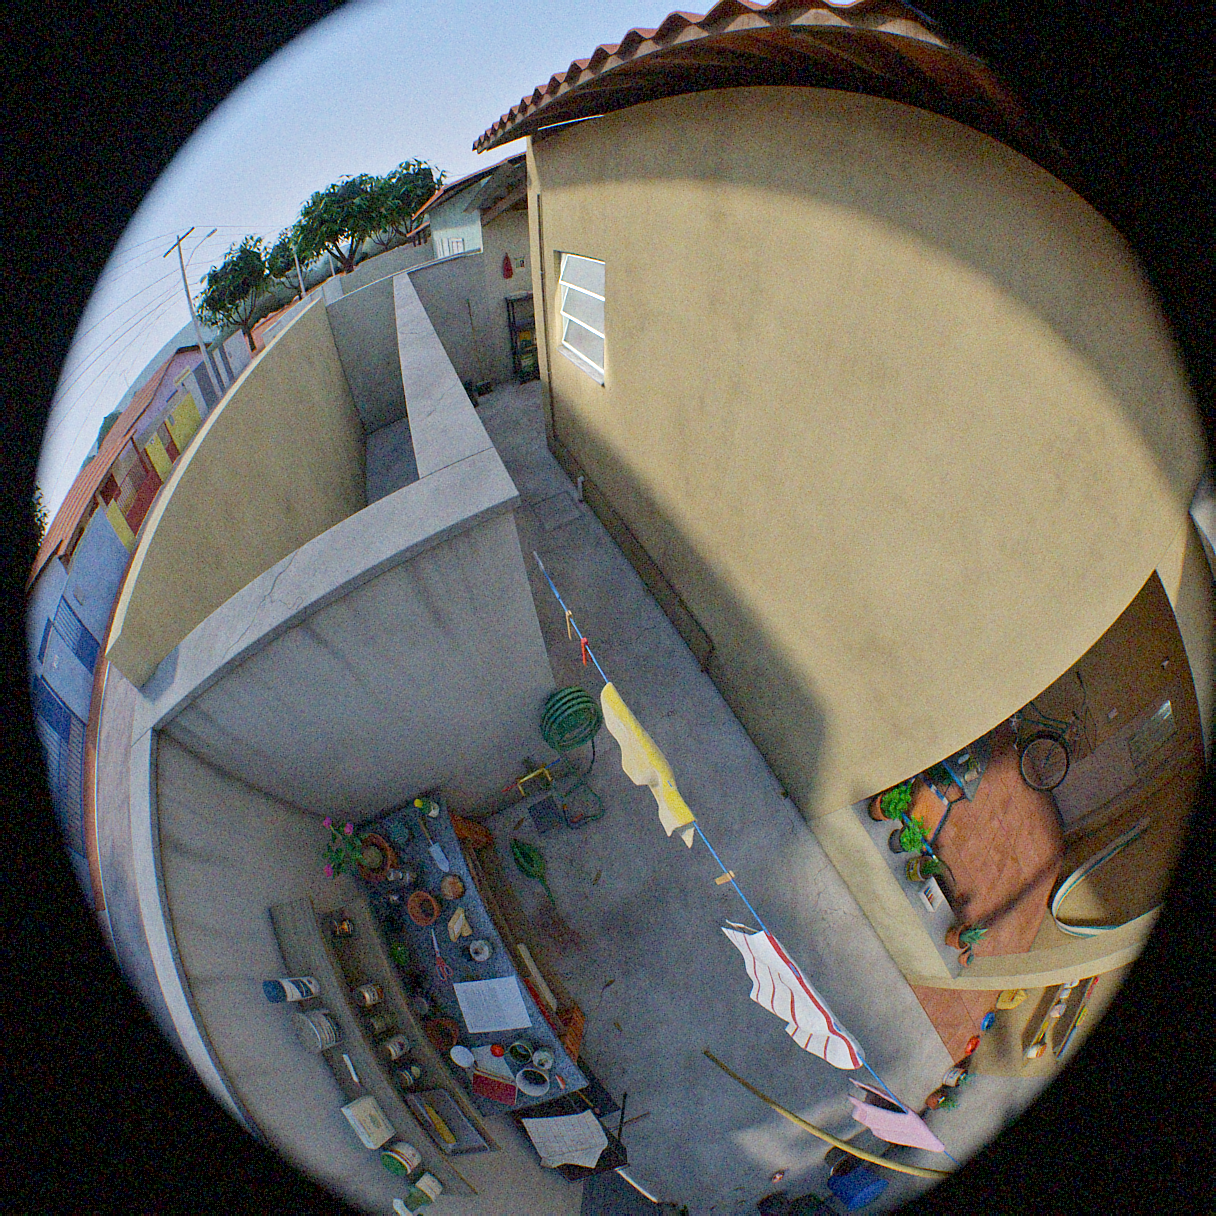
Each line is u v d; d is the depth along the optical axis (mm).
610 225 1550
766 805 2192
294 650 604
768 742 2250
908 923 1324
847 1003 1366
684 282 1368
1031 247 220
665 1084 1175
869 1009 1297
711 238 1114
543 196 1912
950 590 891
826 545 1340
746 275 1089
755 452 1495
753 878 1937
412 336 1373
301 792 893
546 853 2010
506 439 4262
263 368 1346
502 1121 630
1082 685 1435
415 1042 573
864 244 658
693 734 2461
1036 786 1839
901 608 1100
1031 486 534
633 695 2604
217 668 454
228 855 468
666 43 322
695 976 1607
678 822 529
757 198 845
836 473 1169
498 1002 941
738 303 1193
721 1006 1484
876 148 406
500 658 1071
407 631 789
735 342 1310
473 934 1091
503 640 1023
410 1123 260
